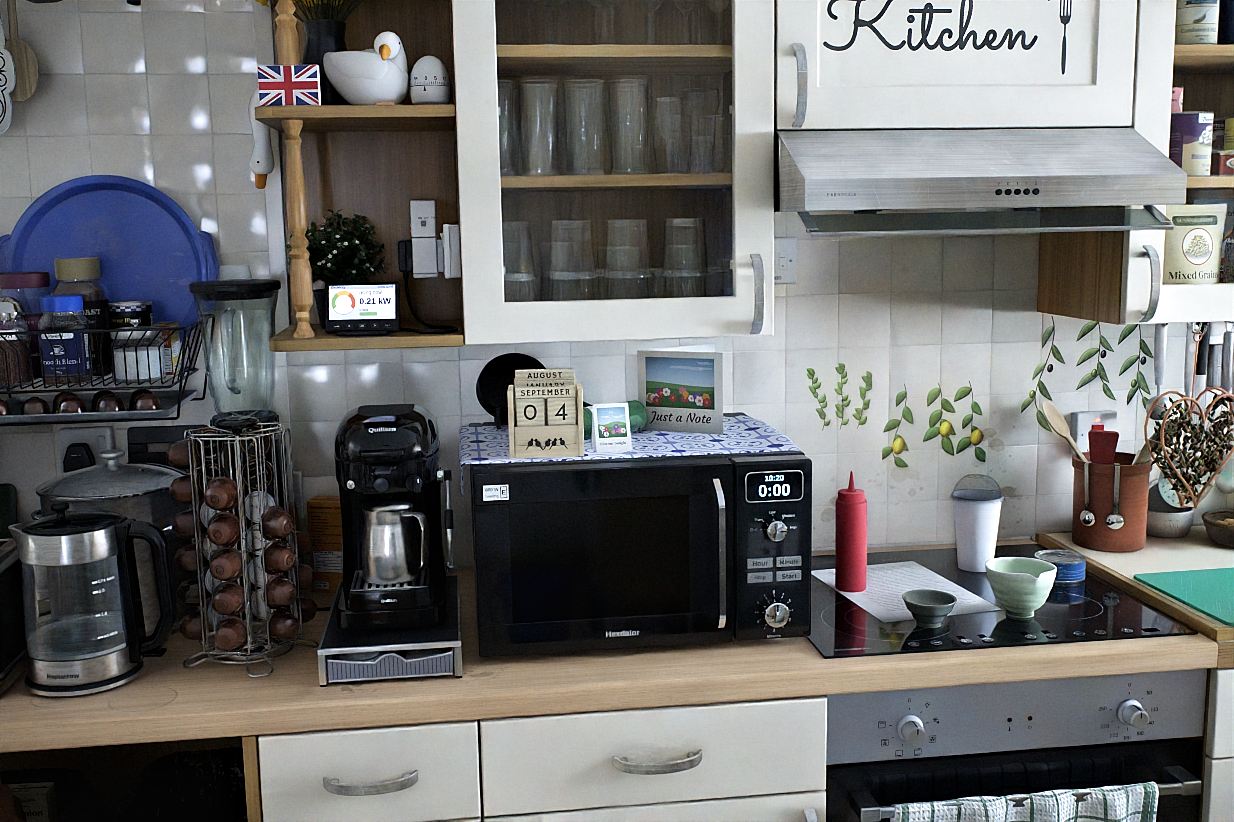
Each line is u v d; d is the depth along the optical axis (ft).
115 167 6.878
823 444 7.669
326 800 5.508
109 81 6.806
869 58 6.328
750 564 5.927
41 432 7.043
